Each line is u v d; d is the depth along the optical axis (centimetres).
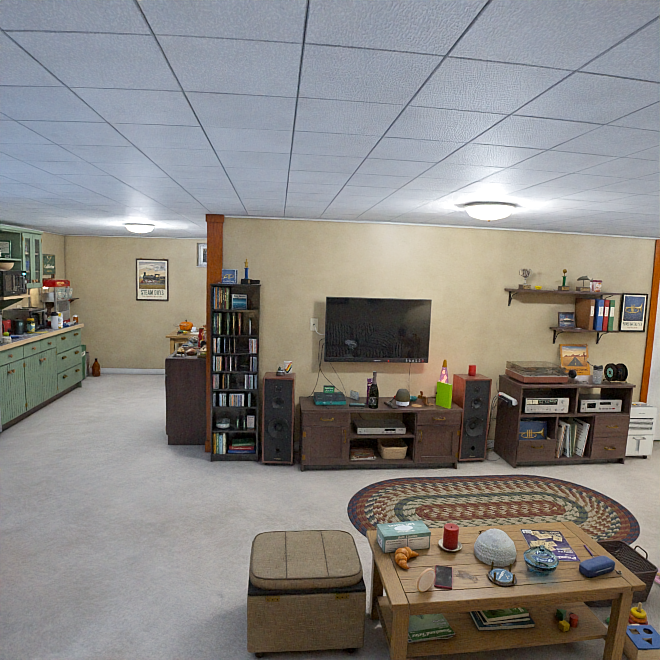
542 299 472.2
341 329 441.4
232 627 226.9
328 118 152.0
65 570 263.0
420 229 451.0
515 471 427.7
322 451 414.5
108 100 138.2
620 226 403.5
